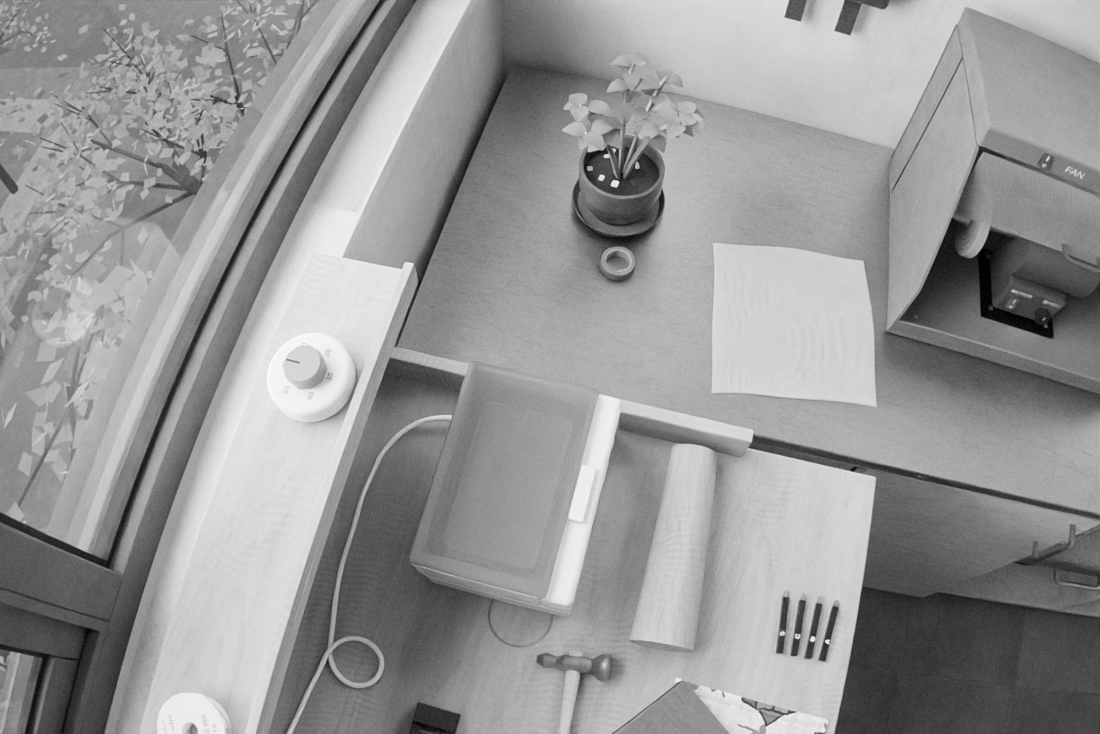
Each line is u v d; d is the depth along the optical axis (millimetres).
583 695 696
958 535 1095
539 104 1117
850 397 924
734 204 1042
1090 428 904
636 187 971
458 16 854
